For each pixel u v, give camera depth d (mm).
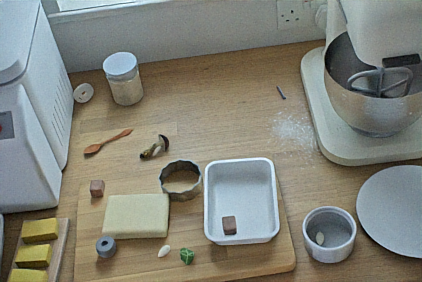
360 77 1143
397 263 1042
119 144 1310
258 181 1156
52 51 1275
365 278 1030
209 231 1068
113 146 1308
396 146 1169
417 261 1040
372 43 988
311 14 1409
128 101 1379
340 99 1106
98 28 1411
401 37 974
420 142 1169
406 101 1056
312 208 1139
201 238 1087
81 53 1459
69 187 1245
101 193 1171
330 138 1202
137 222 1098
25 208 1189
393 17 960
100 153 1299
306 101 1331
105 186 1196
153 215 1105
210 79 1417
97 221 1140
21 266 1106
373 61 1013
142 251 1084
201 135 1299
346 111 1116
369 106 1072
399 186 1140
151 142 1303
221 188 1156
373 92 1173
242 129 1297
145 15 1394
